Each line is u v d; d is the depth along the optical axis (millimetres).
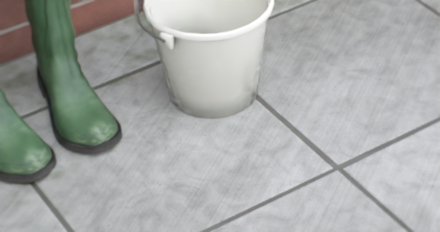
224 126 2147
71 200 2007
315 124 2142
